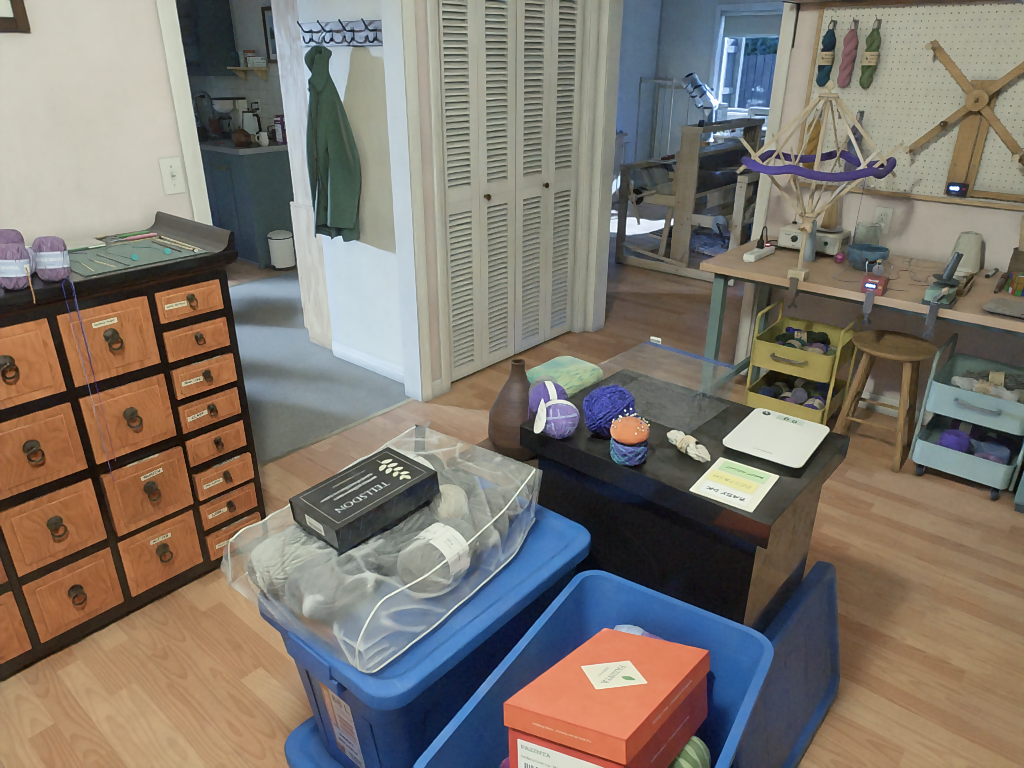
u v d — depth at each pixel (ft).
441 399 11.828
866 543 8.373
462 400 11.797
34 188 6.841
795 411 10.372
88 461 6.470
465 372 12.551
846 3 9.968
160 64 7.387
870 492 9.355
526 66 11.657
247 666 6.650
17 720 6.101
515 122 11.842
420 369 11.508
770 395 10.754
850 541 8.407
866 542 8.391
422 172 10.435
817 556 8.151
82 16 6.762
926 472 9.812
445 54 10.416
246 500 7.842
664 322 15.298
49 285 5.797
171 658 6.735
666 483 4.688
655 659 3.956
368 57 10.540
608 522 5.288
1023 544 8.369
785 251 10.755
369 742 4.299
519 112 11.814
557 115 12.615
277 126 18.448
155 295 6.521
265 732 6.004
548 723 3.385
